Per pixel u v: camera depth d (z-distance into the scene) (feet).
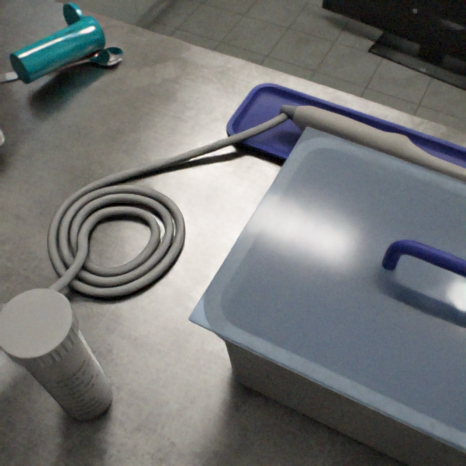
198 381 1.449
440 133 1.953
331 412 1.255
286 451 1.346
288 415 1.396
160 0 7.291
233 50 6.909
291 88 2.095
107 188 1.788
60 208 1.744
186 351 1.498
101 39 2.163
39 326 1.056
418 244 1.096
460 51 6.341
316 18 7.282
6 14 2.403
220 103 2.051
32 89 2.112
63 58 2.077
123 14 6.329
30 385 1.447
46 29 2.332
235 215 1.756
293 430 1.375
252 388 1.413
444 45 6.407
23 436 1.372
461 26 6.118
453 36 6.260
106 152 1.918
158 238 1.684
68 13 2.250
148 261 1.628
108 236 1.716
